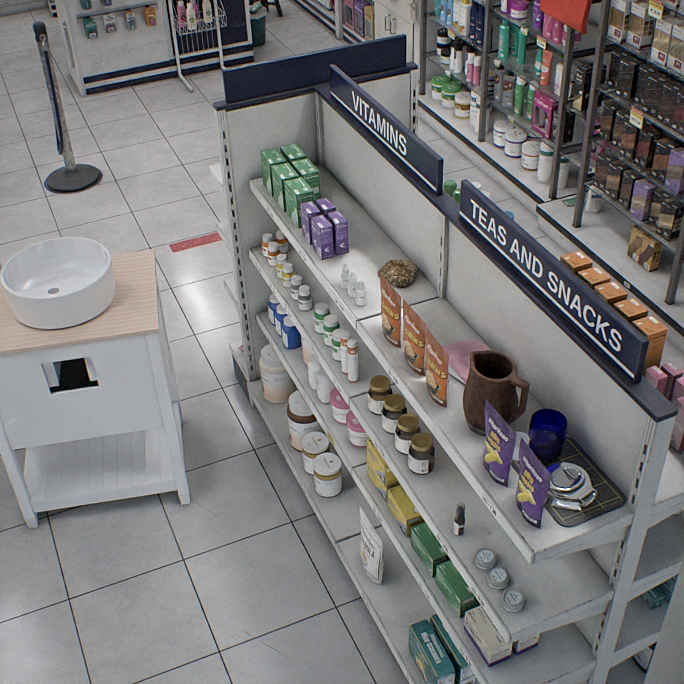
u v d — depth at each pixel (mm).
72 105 6303
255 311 3589
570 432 2211
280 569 3224
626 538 2078
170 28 6385
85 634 3041
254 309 3582
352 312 2624
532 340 2260
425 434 2484
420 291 2691
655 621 2456
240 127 3122
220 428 3783
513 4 4728
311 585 3167
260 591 3155
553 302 2125
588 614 2226
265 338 3685
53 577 3226
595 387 2053
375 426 2656
